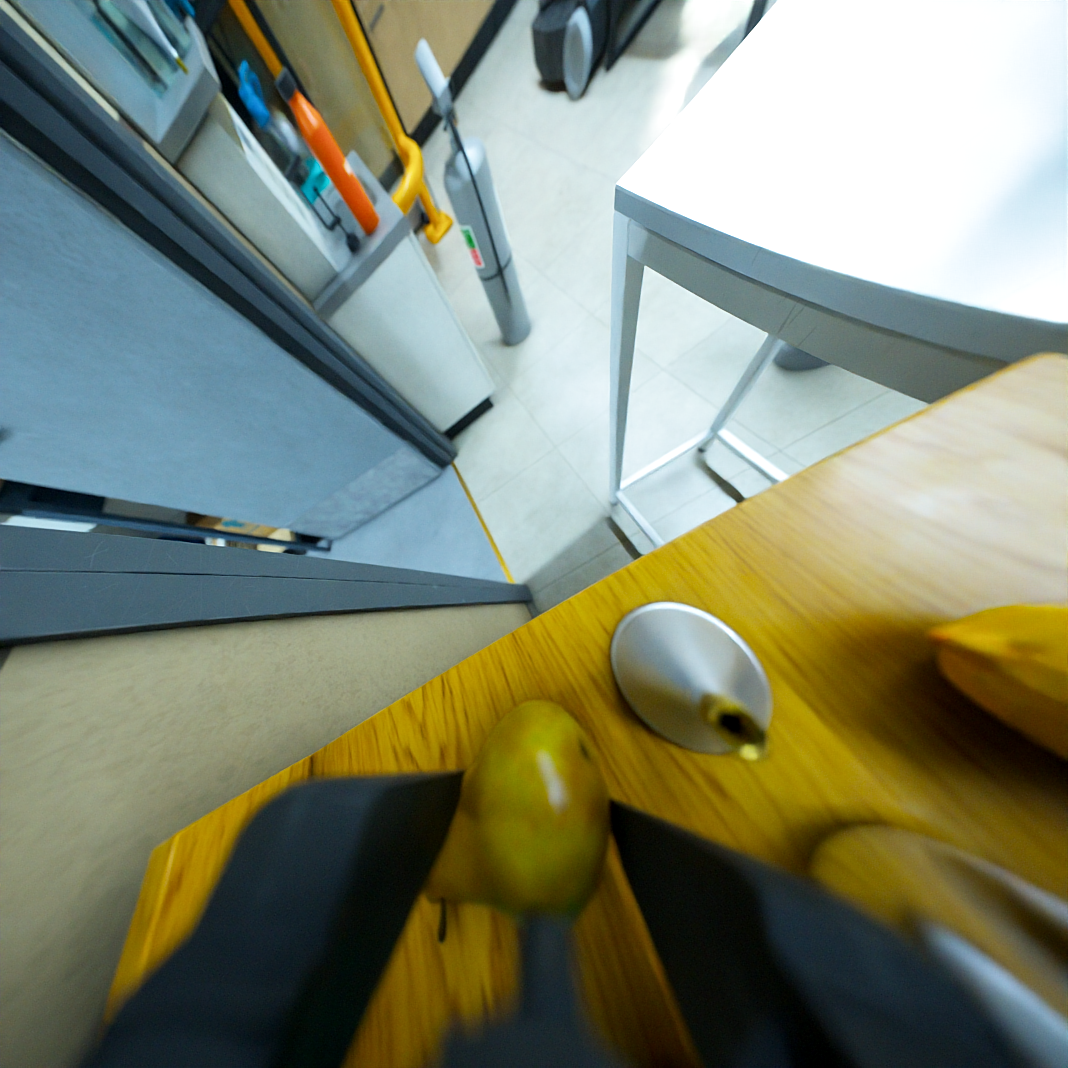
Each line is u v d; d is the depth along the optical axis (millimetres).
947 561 116
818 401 904
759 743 73
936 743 106
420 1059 140
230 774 197
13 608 170
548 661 160
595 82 1859
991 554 114
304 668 261
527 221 1811
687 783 124
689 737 111
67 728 167
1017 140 161
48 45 585
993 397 126
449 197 1067
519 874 89
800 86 217
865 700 113
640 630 131
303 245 809
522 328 1486
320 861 60
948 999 52
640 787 130
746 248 200
